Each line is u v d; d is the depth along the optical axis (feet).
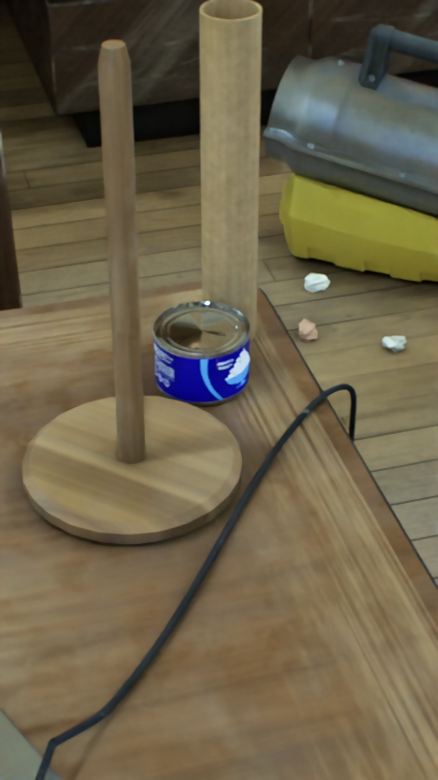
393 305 8.575
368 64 8.286
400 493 7.150
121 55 2.764
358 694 2.841
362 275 8.857
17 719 2.792
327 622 3.004
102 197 9.696
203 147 3.539
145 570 3.135
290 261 8.998
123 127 2.845
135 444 3.314
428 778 2.672
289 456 3.460
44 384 3.707
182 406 3.528
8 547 3.197
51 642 2.959
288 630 2.985
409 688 2.854
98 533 3.176
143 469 3.327
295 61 8.532
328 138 8.342
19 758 2.668
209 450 3.385
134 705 2.820
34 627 2.995
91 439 3.421
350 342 8.253
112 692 2.848
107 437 3.427
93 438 3.424
